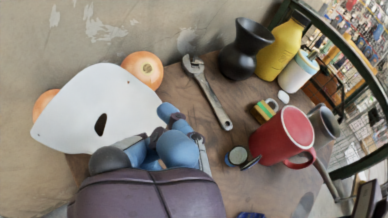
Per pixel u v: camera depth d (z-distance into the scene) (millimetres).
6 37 77
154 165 110
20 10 74
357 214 199
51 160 318
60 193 492
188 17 301
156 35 289
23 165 229
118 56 266
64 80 212
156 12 242
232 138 282
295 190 250
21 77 136
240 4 362
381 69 1114
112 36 223
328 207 1011
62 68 194
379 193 189
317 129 248
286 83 392
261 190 237
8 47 89
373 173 1532
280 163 277
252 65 317
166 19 271
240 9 382
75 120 169
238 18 277
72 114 167
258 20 498
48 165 319
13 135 169
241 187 233
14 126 164
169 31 302
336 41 342
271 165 265
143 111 239
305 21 260
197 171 64
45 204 446
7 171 178
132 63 222
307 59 326
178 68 348
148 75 229
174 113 159
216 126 288
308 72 332
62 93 154
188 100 305
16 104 150
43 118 122
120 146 66
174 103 292
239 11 388
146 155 97
